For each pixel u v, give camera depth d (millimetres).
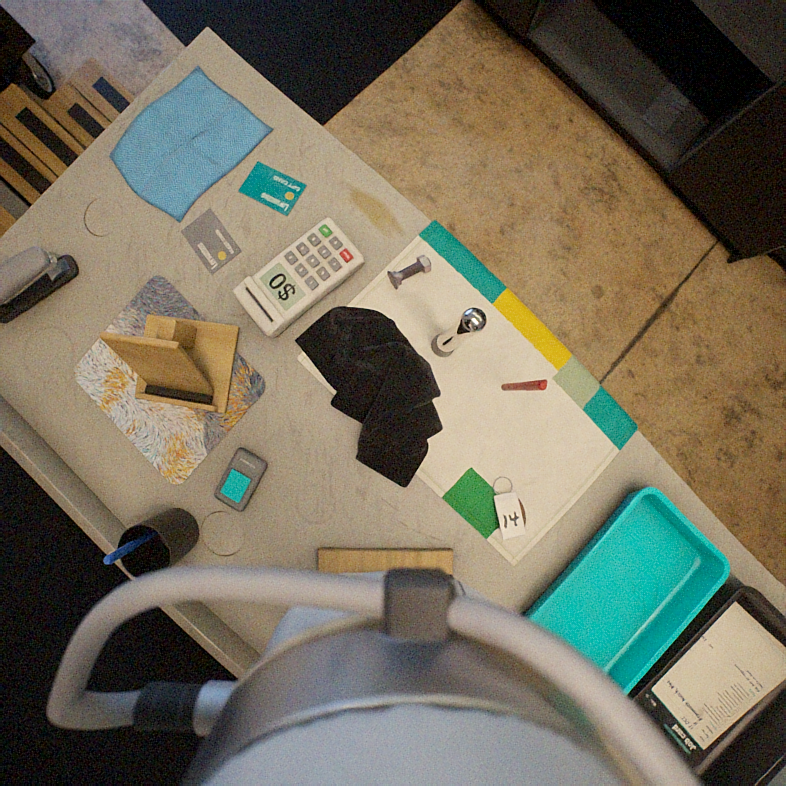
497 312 547
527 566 549
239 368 541
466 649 58
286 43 1431
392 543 547
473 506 547
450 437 546
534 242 1452
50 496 490
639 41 1348
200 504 542
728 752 546
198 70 537
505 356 547
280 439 544
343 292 544
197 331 531
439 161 1445
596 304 1457
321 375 544
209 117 539
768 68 992
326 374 538
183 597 66
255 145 540
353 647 59
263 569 67
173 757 362
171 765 356
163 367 465
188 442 540
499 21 1440
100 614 70
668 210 1461
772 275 1469
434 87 1444
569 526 550
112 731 343
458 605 61
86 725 83
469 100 1446
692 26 1351
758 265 1468
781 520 1473
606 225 1456
